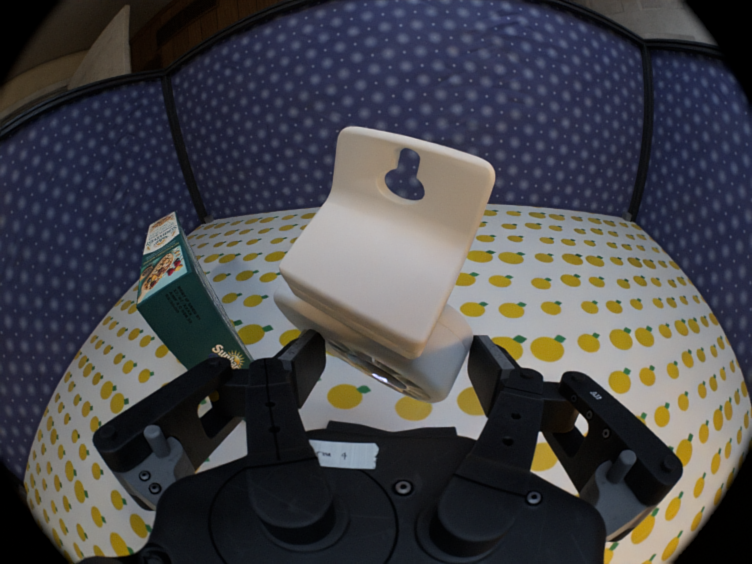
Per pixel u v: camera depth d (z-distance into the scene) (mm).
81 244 359
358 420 248
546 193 610
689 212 255
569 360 255
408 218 80
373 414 253
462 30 390
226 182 770
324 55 488
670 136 253
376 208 84
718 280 154
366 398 270
